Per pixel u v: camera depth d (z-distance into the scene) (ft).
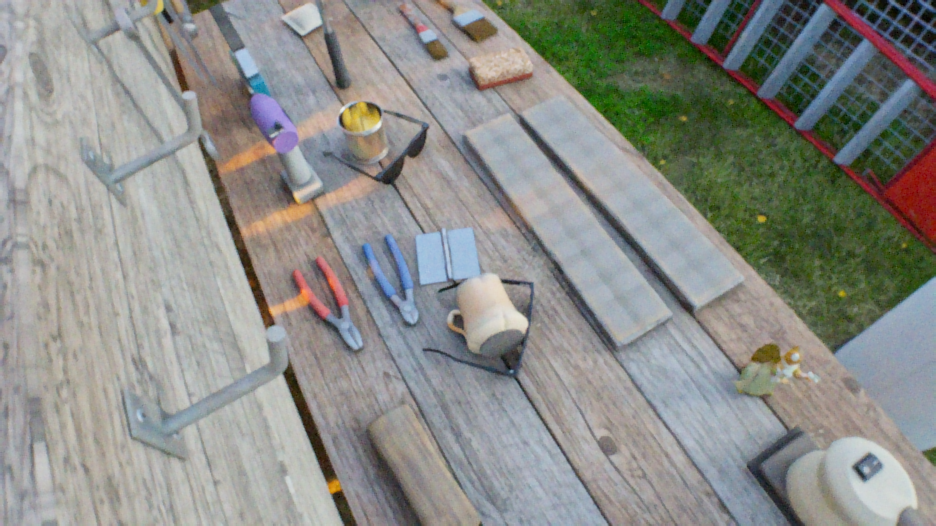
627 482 2.116
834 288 5.293
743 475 2.092
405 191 2.996
